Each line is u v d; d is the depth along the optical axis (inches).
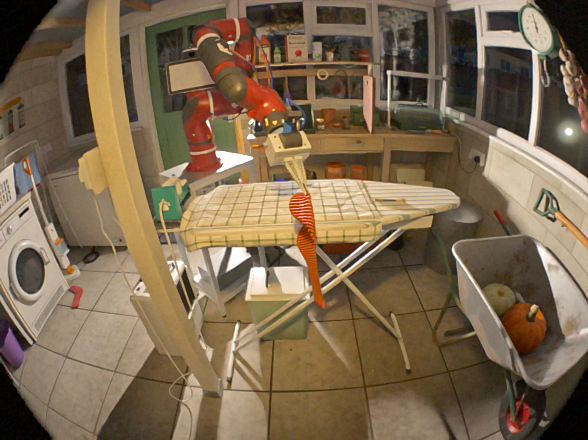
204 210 37.22
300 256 85.39
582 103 18.84
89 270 80.94
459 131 77.25
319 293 32.46
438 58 82.80
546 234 42.65
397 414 41.37
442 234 68.00
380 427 39.50
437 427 37.11
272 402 45.98
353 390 47.21
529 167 47.08
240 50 38.35
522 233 51.34
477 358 48.27
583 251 30.53
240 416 43.18
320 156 101.47
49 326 56.80
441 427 36.88
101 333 58.13
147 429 38.23
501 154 57.43
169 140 101.23
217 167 54.19
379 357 53.27
